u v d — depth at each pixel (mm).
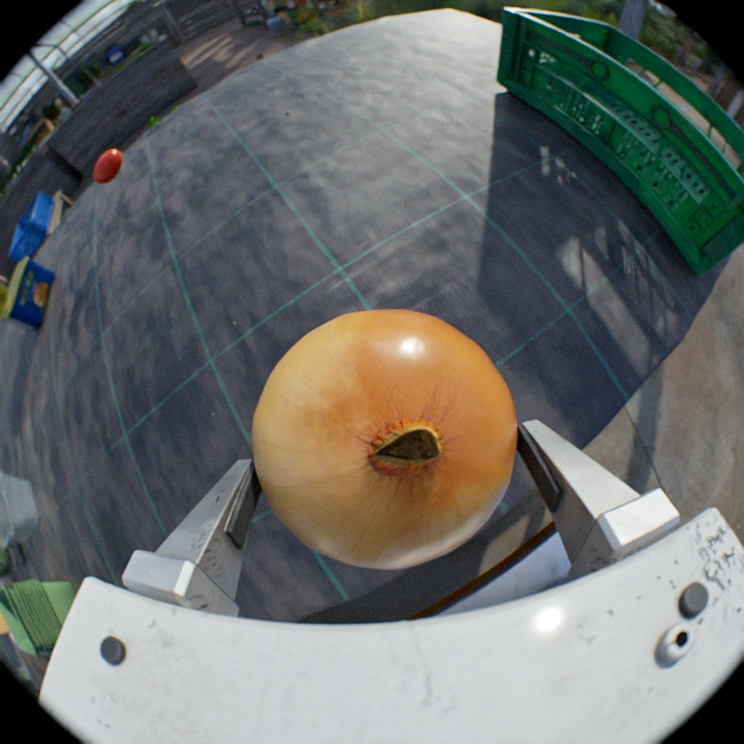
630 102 172
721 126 142
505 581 355
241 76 433
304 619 922
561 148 292
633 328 240
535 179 286
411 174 304
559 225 271
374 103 343
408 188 301
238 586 243
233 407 278
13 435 343
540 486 82
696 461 806
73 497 290
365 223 298
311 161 328
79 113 1211
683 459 824
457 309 268
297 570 241
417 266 281
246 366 284
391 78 357
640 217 260
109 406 303
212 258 317
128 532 268
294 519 82
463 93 331
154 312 317
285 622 230
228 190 340
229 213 329
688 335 909
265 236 312
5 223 1328
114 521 274
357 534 77
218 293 306
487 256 274
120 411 299
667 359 913
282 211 316
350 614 909
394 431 69
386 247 289
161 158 396
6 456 341
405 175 305
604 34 199
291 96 376
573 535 64
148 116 1795
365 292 282
